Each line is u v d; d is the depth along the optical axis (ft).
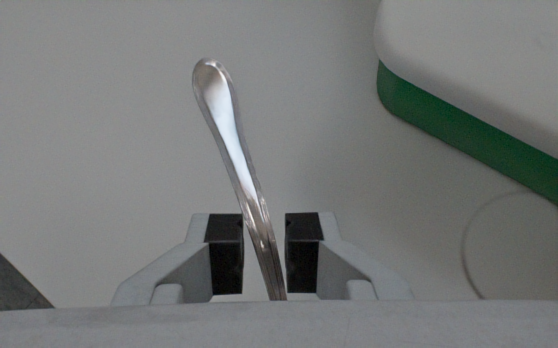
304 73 0.774
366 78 0.760
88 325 0.244
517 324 0.247
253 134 0.757
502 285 0.661
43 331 0.241
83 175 0.769
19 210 0.765
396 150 0.724
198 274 0.361
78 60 0.825
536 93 0.506
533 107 0.502
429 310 0.257
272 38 0.796
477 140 0.629
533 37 0.521
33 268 0.739
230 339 0.235
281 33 0.797
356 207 0.709
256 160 0.745
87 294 0.719
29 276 0.736
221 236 0.373
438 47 0.531
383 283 0.314
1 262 3.276
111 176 0.764
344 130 0.742
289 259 0.377
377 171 0.719
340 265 0.348
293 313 0.253
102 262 0.729
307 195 0.721
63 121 0.798
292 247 0.372
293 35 0.794
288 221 0.398
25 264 0.741
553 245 0.667
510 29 0.527
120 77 0.808
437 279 0.671
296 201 0.721
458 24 0.535
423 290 0.669
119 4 0.845
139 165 0.764
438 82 0.534
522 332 0.243
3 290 3.224
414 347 0.232
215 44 0.805
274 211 0.720
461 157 0.711
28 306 3.179
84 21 0.843
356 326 0.243
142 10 0.837
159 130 0.776
